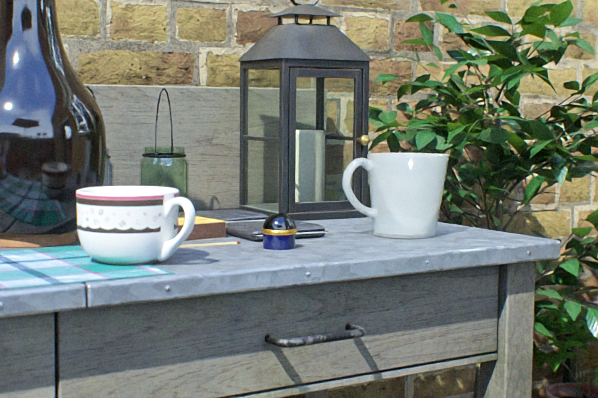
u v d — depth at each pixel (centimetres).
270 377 112.8
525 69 155.4
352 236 133.9
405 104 184.4
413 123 173.2
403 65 188.7
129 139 155.9
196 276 103.0
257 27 171.0
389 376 122.4
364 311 119.3
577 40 161.7
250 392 112.6
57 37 122.9
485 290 129.7
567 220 216.3
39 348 98.1
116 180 155.2
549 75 209.7
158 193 106.3
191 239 127.9
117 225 104.9
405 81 189.4
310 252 118.9
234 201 166.9
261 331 111.6
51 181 117.5
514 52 162.5
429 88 180.3
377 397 191.5
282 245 120.4
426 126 167.8
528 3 205.2
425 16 182.0
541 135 158.1
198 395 107.9
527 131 158.3
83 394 100.8
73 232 126.2
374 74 185.2
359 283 118.6
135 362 103.6
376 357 120.8
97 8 155.4
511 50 162.4
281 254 117.1
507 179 161.4
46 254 114.8
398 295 121.9
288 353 113.8
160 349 105.0
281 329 113.1
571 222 217.4
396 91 188.4
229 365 109.7
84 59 155.2
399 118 189.3
